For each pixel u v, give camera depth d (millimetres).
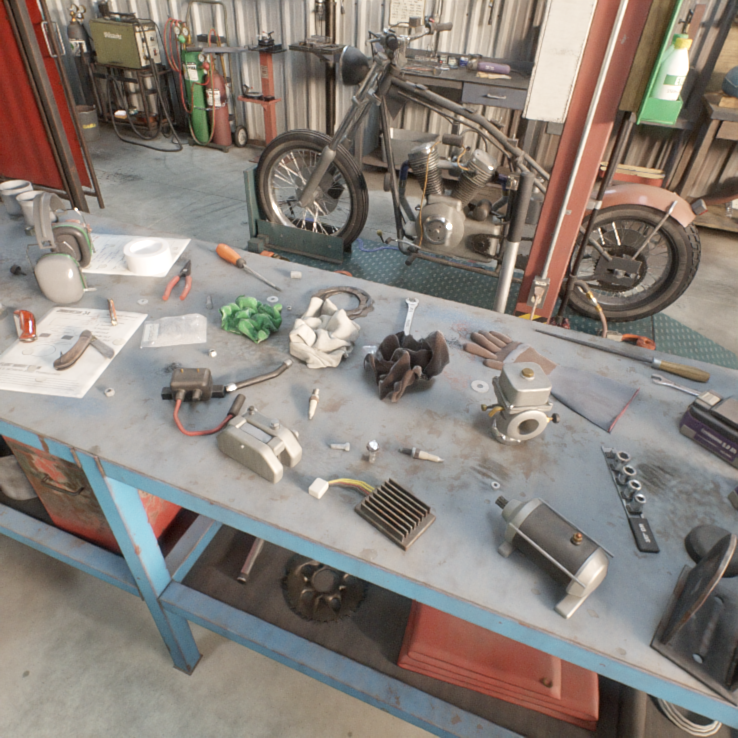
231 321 1114
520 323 1197
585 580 641
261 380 979
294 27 4337
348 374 1020
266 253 2777
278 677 1397
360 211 2665
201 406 928
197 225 3578
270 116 4477
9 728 1276
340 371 1026
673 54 1390
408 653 1069
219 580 1212
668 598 691
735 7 3297
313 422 912
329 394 971
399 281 2755
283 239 2920
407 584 707
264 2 4309
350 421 919
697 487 843
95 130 4876
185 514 1346
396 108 2342
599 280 2365
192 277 1280
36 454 1067
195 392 901
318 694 1370
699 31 3425
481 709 1033
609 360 1103
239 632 1079
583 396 989
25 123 3123
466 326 1175
